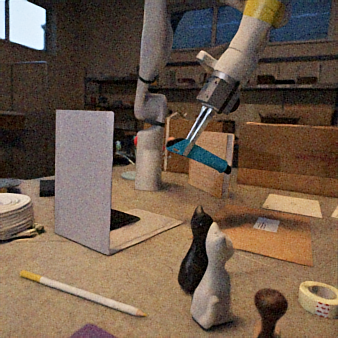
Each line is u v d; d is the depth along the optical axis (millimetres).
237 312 363
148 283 416
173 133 1422
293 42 3383
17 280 403
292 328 340
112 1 4541
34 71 4245
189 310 361
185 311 359
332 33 3305
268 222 724
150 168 994
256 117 3690
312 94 3370
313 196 1089
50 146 4659
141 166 999
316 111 3137
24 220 553
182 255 514
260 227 682
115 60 4621
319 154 1072
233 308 371
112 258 486
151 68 872
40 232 577
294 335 329
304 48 3364
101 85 4764
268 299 276
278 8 556
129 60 4498
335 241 633
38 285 394
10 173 4111
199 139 1095
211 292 331
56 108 4671
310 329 340
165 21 788
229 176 948
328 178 1093
